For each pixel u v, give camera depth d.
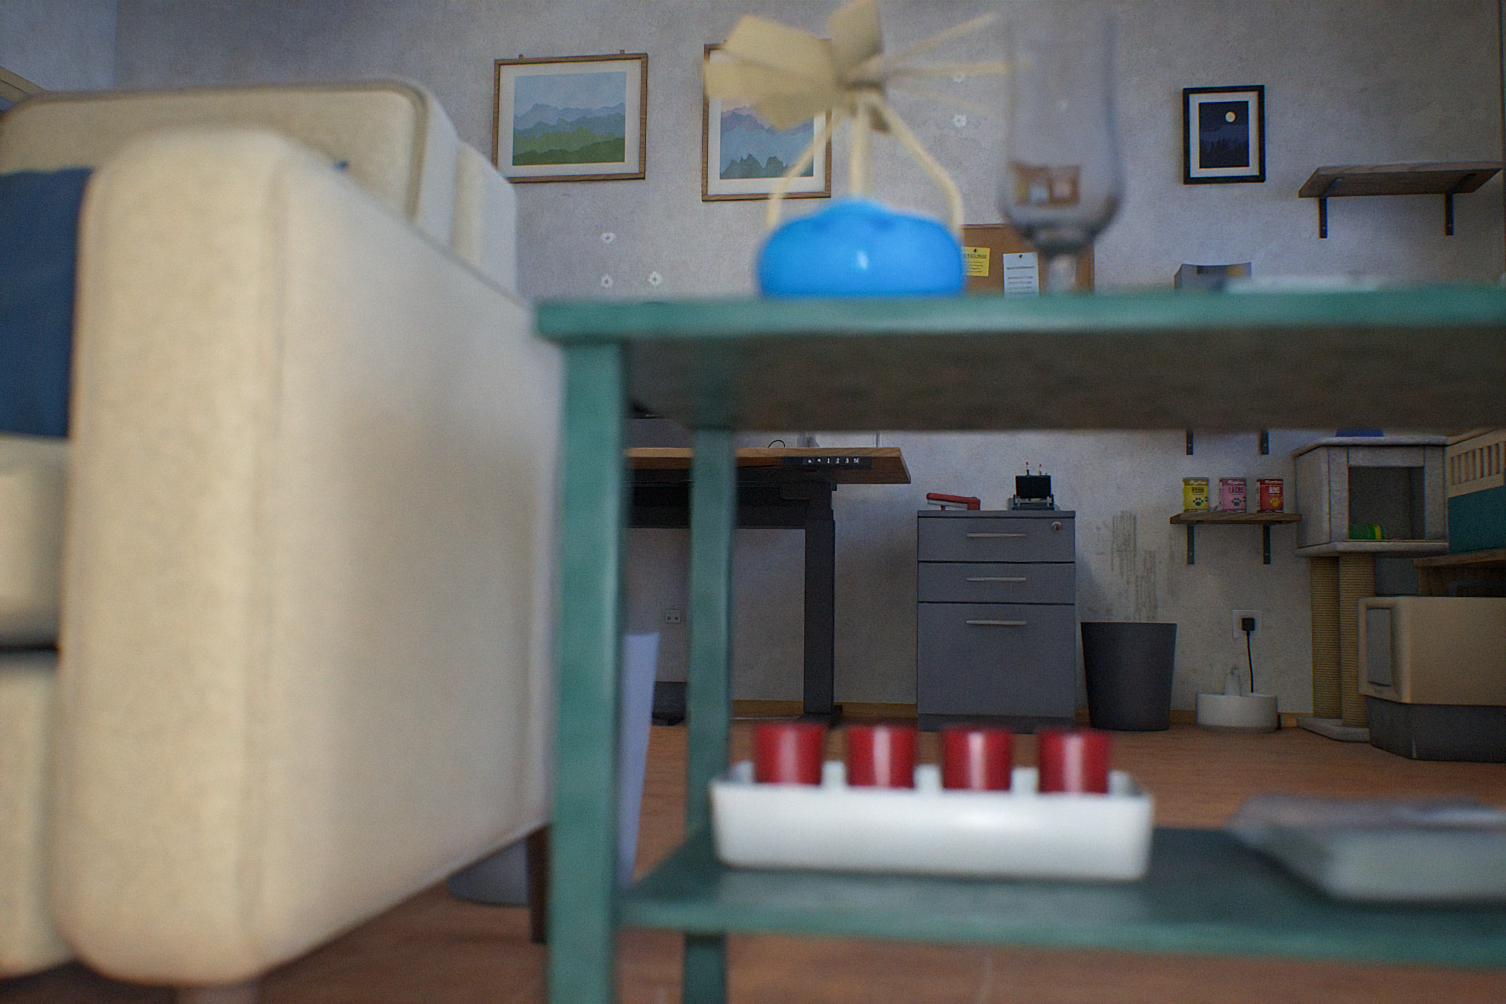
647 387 0.940
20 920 0.751
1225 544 4.266
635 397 0.986
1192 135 4.362
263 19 4.872
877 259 0.788
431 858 0.941
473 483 1.013
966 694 3.779
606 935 0.747
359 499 0.811
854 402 0.996
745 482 4.096
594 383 0.771
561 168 4.660
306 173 0.777
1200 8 4.404
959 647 3.792
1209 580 4.264
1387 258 4.262
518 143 4.689
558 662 0.762
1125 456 4.330
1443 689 3.247
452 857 0.988
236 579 0.732
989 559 3.798
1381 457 3.896
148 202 0.748
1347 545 3.738
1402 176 4.088
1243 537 4.260
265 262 0.749
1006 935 0.741
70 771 0.735
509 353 1.093
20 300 1.139
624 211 4.627
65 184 1.238
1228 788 2.699
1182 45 4.403
